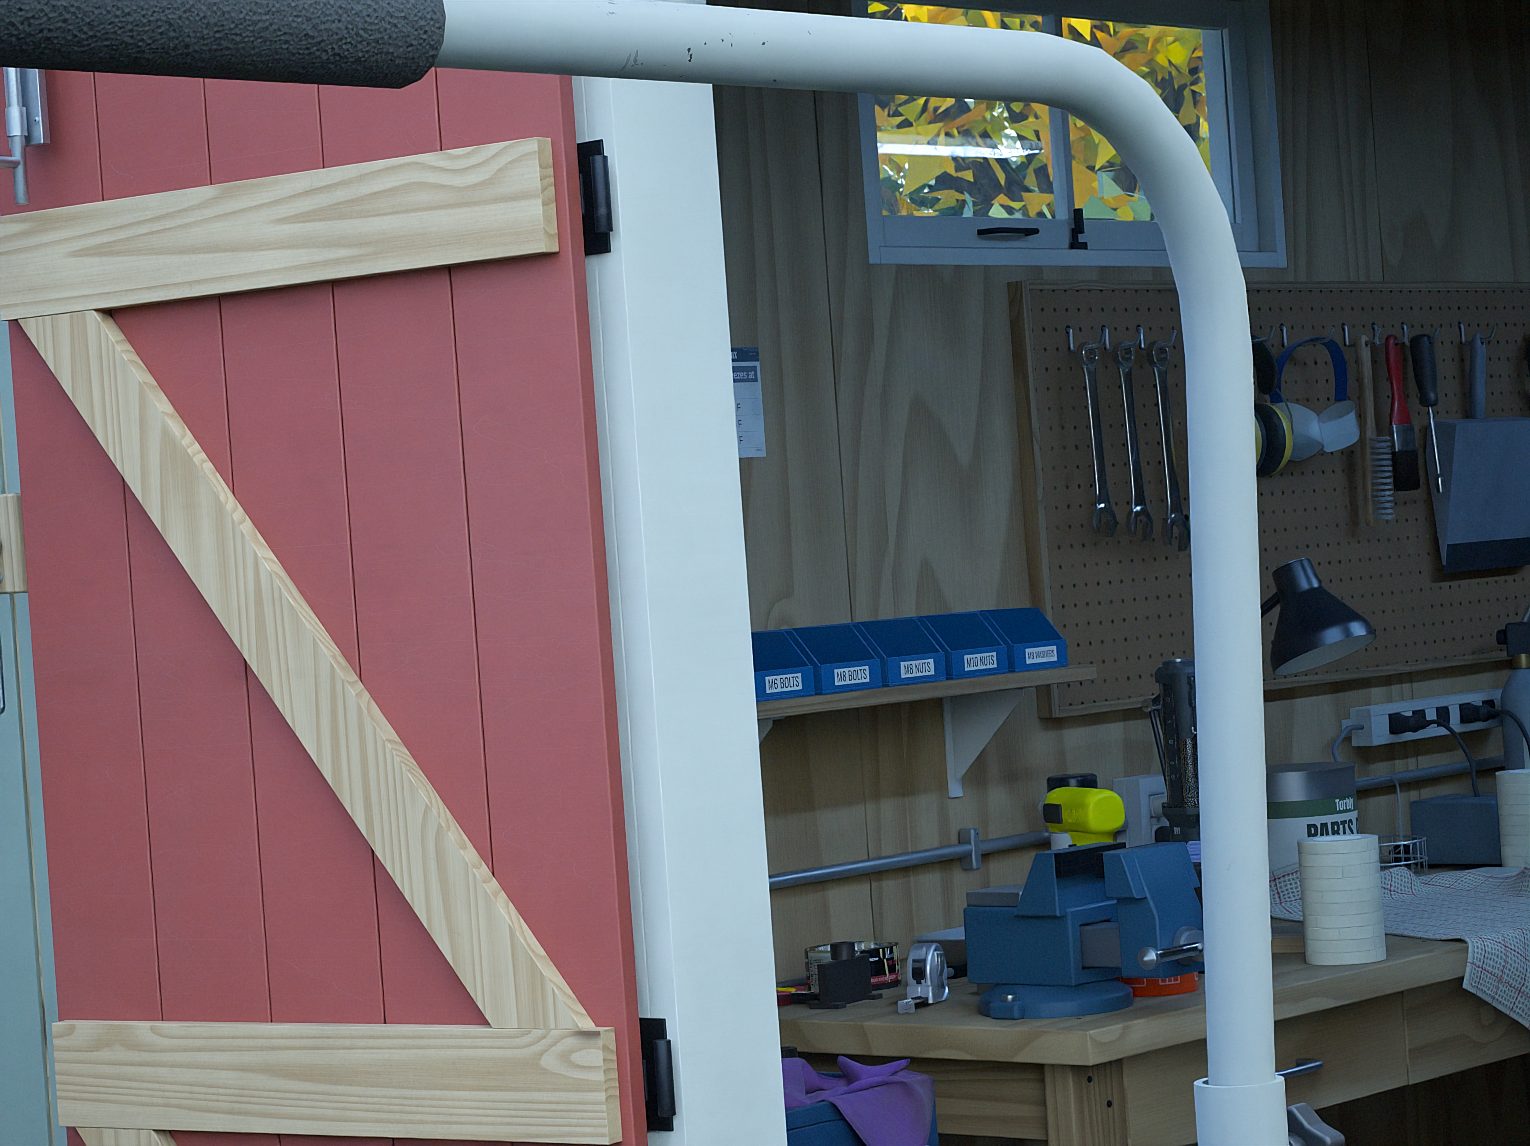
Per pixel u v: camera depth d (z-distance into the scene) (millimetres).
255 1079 3242
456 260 3083
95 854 3359
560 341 3052
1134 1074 4075
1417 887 5029
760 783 3163
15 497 3486
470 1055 3111
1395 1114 5525
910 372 4810
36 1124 3676
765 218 4625
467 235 3075
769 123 4639
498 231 3058
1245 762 1404
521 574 3084
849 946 4305
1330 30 5535
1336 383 5407
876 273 4771
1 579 3503
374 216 3128
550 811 3079
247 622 3225
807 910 4621
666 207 3114
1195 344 1401
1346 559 5459
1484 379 5688
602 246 3084
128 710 3330
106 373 3302
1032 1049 3989
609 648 3055
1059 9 5114
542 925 3088
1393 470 5500
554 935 3082
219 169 3243
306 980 3230
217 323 3253
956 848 4799
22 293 3351
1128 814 5058
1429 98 5719
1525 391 5833
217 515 3238
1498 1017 4603
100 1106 3343
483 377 3097
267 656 3214
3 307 3365
